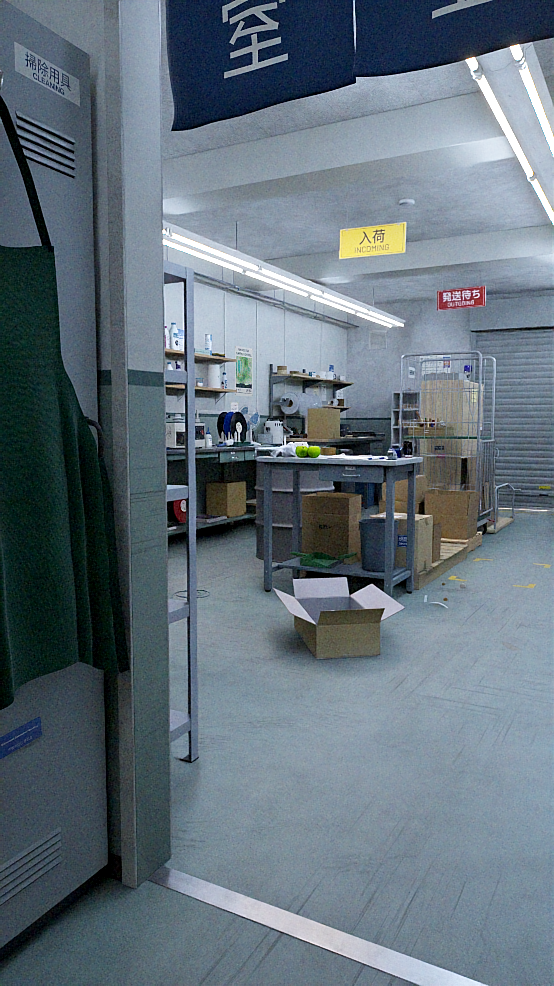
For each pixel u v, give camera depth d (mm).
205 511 7006
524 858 1705
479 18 1144
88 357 1459
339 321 9324
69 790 1472
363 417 9870
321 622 3125
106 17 1418
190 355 2074
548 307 8423
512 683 2866
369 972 1348
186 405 2118
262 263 5931
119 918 1494
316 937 1437
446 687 2820
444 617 3853
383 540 4237
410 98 3576
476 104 3503
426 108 3620
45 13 1502
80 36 1463
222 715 2541
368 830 1821
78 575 1402
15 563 1273
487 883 1611
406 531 4517
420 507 5979
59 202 1370
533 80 2751
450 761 2197
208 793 2002
